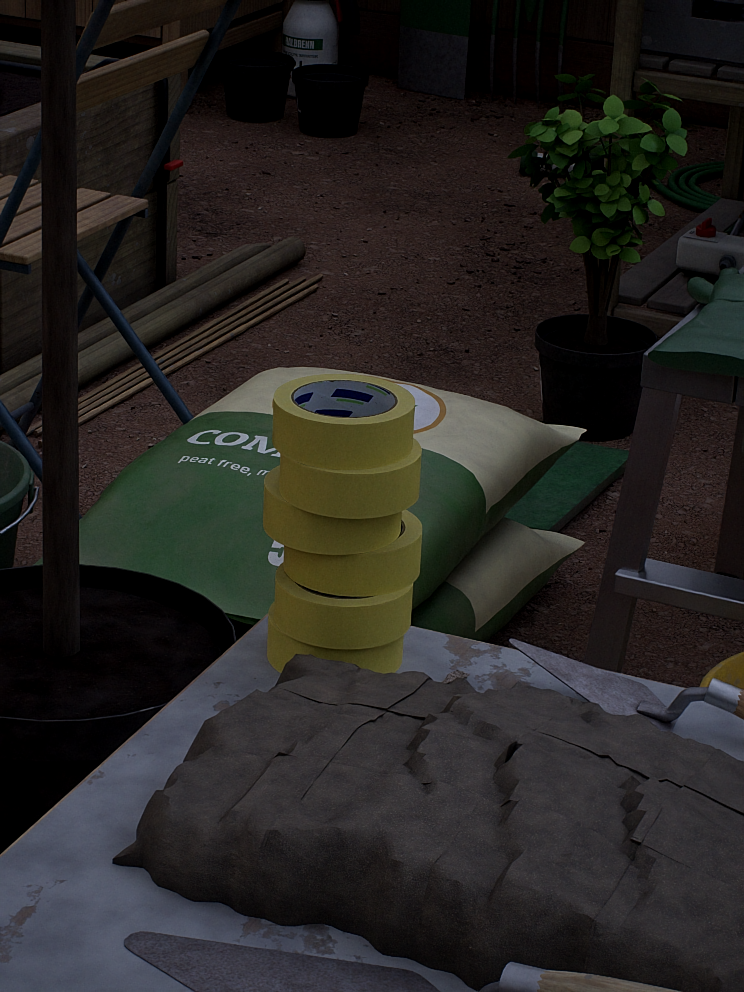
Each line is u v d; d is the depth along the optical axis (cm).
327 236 469.6
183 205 485.1
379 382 185.7
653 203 359.5
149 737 177.2
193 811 159.3
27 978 148.6
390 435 179.1
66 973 149.3
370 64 594.1
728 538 325.3
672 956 146.3
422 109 565.5
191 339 410.3
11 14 561.8
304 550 182.4
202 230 470.3
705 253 410.4
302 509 180.6
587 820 155.6
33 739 226.8
